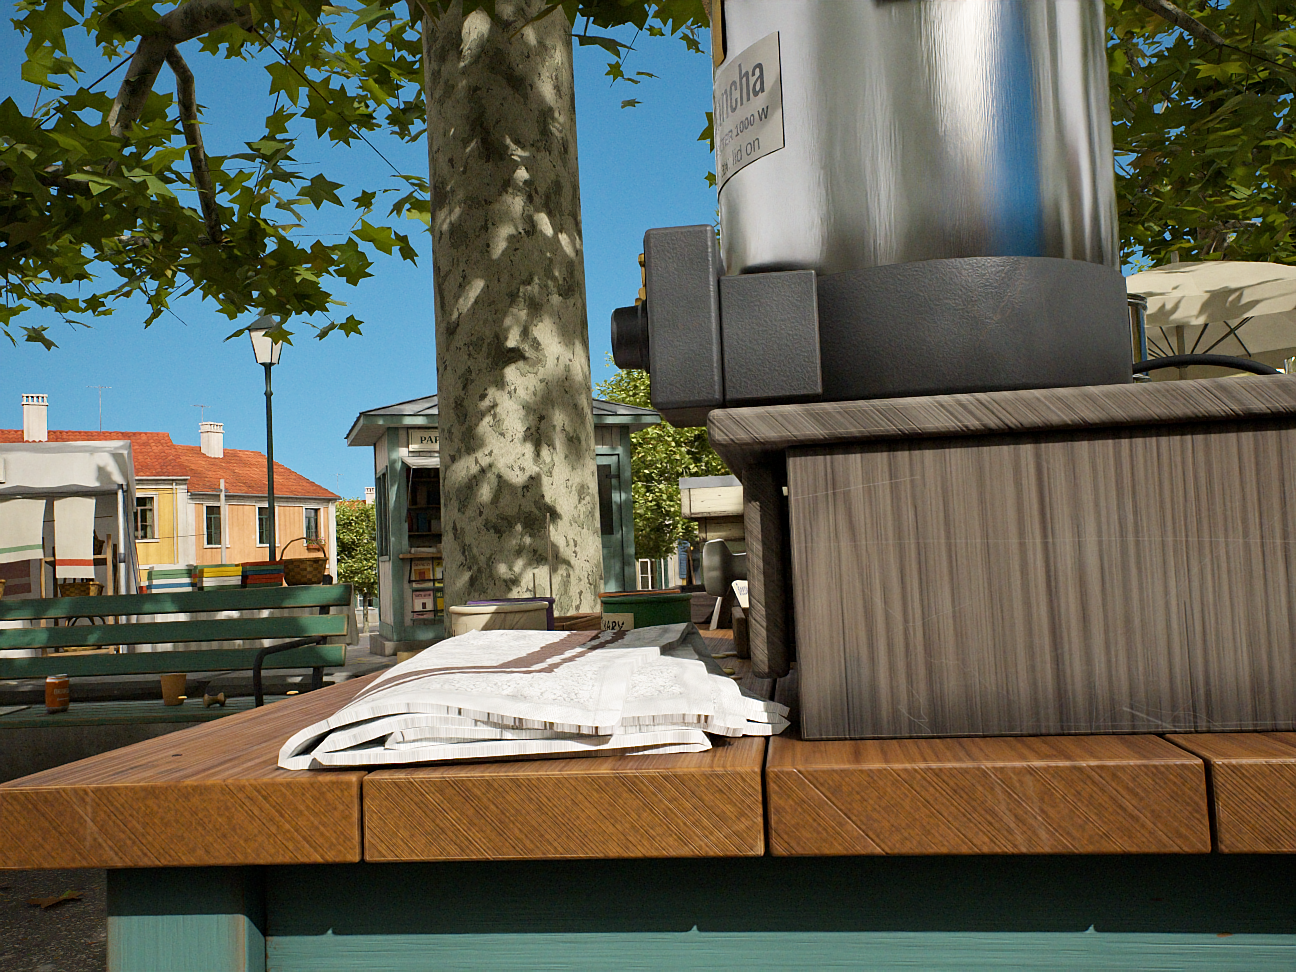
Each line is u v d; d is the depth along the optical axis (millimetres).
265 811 429
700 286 532
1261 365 592
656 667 475
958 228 540
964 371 534
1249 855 427
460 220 3297
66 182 4442
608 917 455
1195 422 445
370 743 449
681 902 452
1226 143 4599
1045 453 449
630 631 621
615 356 570
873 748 433
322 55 5360
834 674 454
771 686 649
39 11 3949
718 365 530
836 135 558
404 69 5944
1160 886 431
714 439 458
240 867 460
